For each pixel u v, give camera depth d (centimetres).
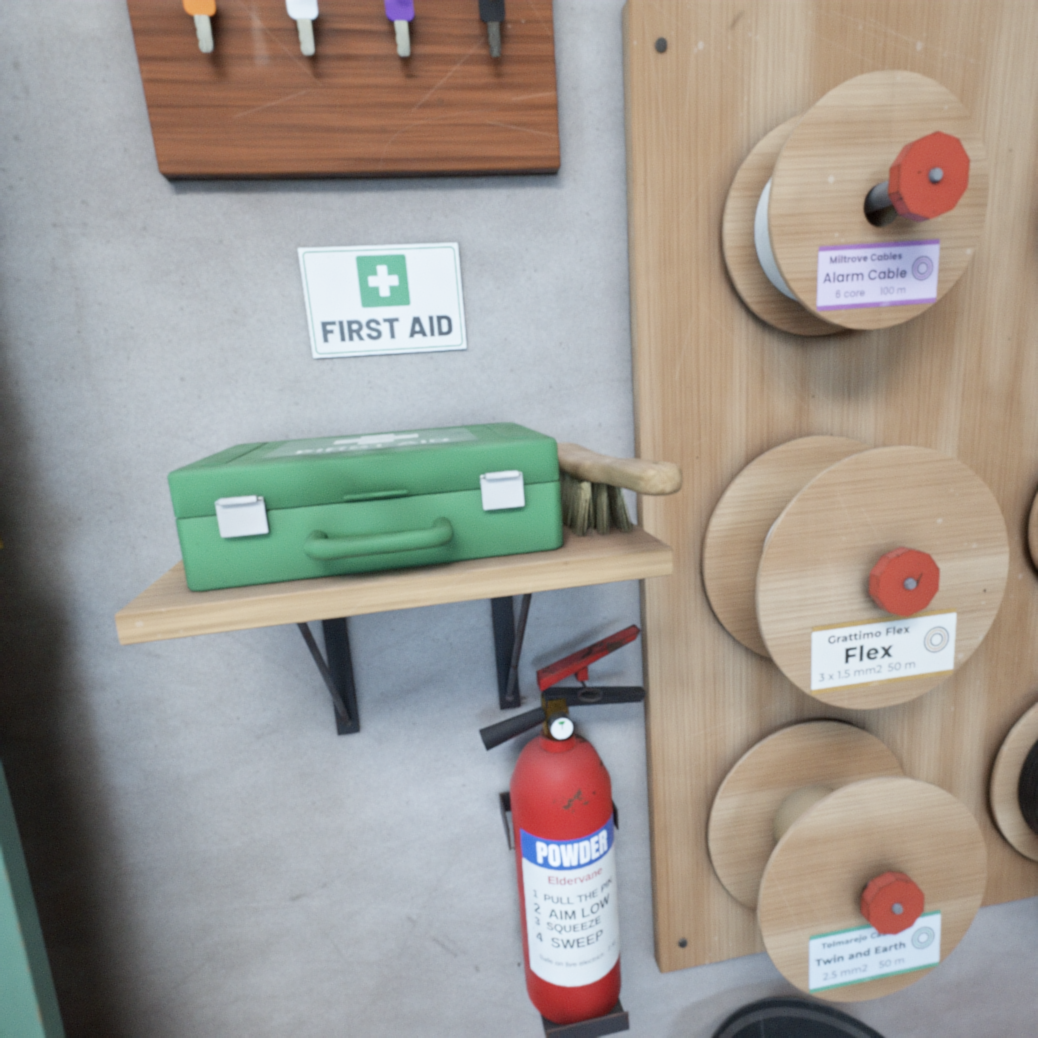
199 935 75.9
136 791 71.5
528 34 62.3
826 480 61.2
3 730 67.9
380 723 74.8
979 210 61.9
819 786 81.3
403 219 65.2
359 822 76.6
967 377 76.8
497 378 69.8
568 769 68.5
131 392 63.9
